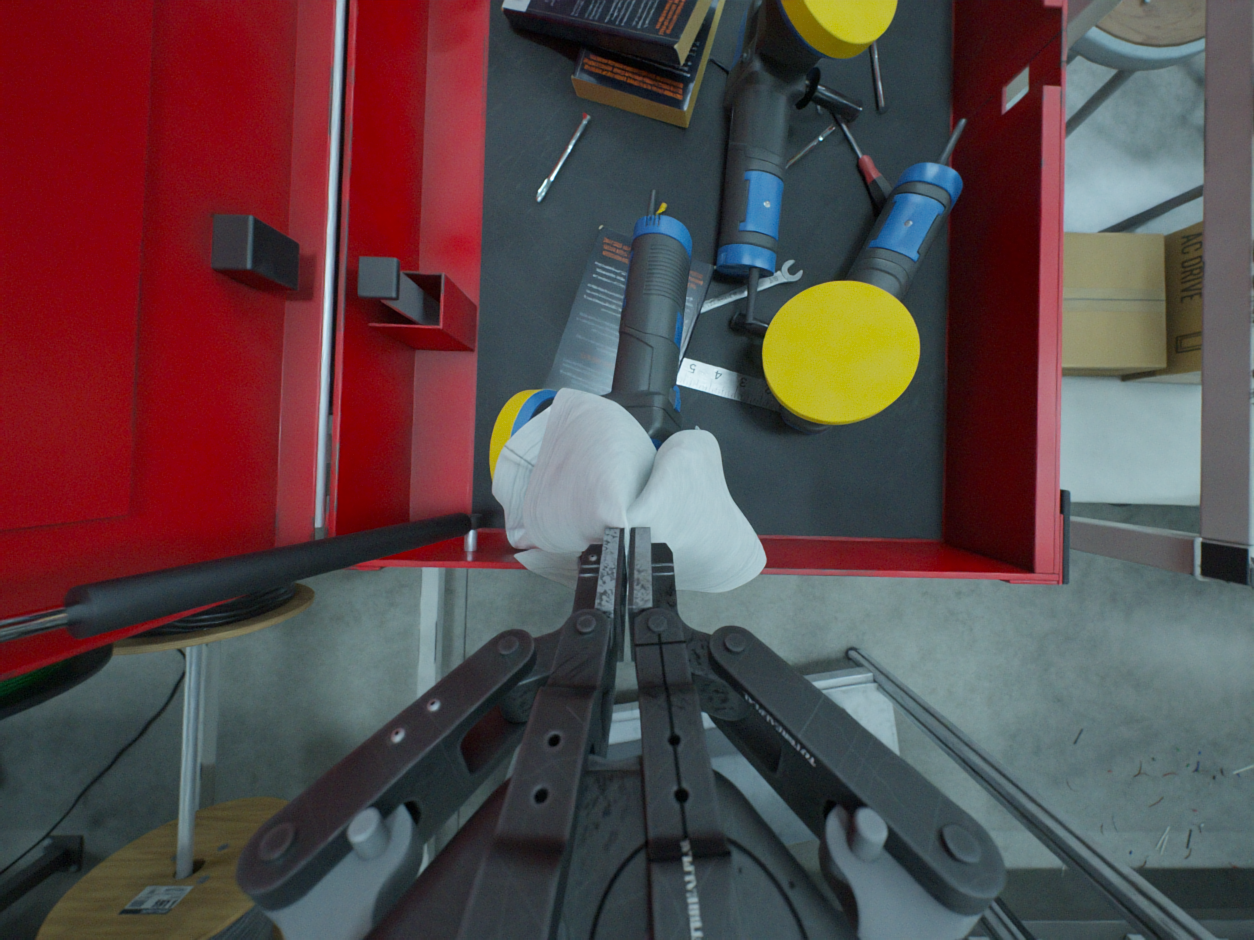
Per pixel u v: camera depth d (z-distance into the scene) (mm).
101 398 203
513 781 78
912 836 73
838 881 77
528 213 425
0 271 170
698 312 400
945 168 367
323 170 306
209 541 257
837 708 92
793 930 65
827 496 431
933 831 73
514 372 422
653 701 90
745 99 382
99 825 1155
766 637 1223
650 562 134
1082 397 1015
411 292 342
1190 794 1259
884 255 374
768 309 432
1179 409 1023
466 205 425
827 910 67
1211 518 356
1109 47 612
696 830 71
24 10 175
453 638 1193
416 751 88
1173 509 1269
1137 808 1253
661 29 367
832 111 418
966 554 386
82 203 194
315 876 75
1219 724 1265
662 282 333
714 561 261
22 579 181
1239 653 1270
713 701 108
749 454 429
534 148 426
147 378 223
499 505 420
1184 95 1288
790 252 433
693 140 432
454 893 70
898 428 435
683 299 350
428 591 1027
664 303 329
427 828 93
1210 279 361
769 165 377
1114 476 1015
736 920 60
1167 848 1254
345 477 319
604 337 400
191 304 244
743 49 385
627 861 72
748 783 965
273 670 1176
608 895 69
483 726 111
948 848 70
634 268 344
